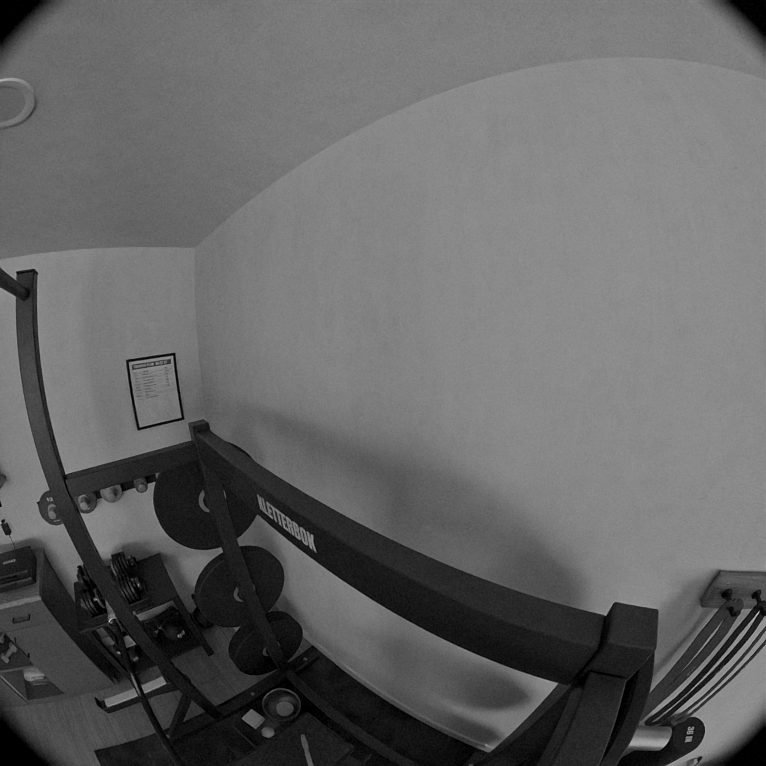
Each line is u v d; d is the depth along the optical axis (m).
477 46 0.313
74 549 0.956
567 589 0.480
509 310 0.500
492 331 0.528
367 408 0.762
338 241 0.734
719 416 0.285
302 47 0.315
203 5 0.151
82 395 1.076
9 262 0.623
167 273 1.390
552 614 0.239
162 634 1.153
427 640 0.778
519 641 0.237
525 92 0.370
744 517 0.239
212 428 1.646
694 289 0.291
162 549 1.425
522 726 0.266
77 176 0.445
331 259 0.760
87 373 1.094
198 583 0.912
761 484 0.220
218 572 0.963
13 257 0.637
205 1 0.144
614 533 0.416
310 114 0.538
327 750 0.555
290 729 0.633
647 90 0.225
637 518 0.387
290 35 0.278
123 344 1.246
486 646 0.266
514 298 0.490
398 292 0.644
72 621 0.690
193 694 0.699
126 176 0.574
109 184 0.571
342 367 0.796
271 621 1.165
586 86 0.295
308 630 1.430
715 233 0.243
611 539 0.420
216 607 0.940
